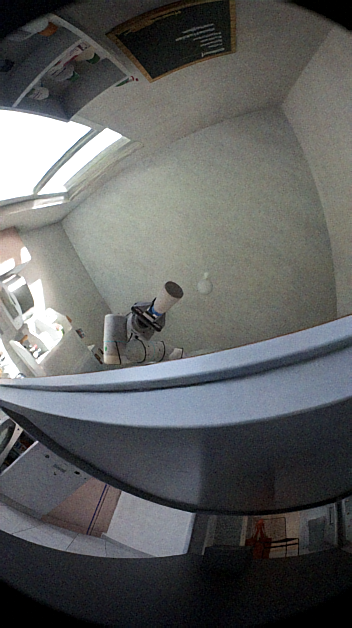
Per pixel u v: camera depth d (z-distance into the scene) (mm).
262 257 2535
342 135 833
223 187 2173
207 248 2638
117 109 880
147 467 374
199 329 3358
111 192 2440
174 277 2961
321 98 707
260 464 256
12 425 893
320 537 860
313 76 548
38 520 710
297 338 137
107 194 2462
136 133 1377
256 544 880
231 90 992
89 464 622
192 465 298
